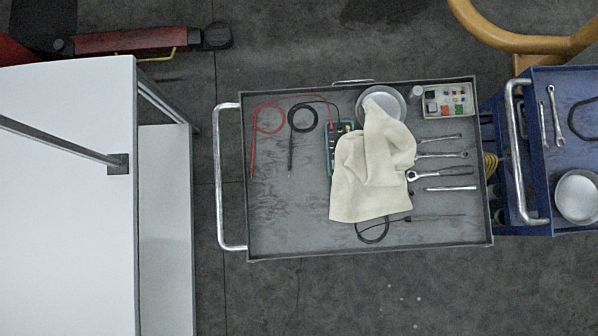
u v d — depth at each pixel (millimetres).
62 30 2306
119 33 2192
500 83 2289
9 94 1374
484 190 1378
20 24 2313
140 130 2024
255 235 1388
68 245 1319
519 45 1899
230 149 2250
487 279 2174
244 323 2151
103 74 1380
